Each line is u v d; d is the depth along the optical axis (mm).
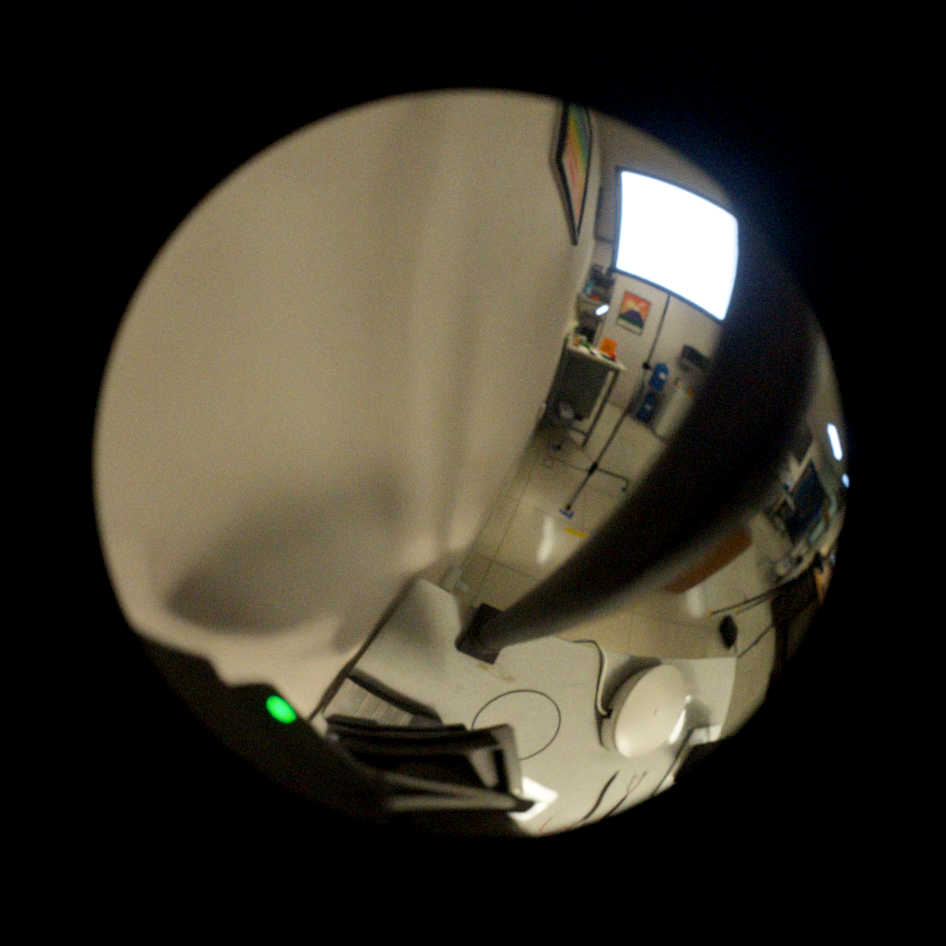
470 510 507
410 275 80
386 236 55
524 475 1590
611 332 2650
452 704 154
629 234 429
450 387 175
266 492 62
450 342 143
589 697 155
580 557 66
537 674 189
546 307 398
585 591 59
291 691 77
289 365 54
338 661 150
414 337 108
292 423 65
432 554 344
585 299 1308
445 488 271
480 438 329
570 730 118
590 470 1550
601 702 145
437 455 208
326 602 117
